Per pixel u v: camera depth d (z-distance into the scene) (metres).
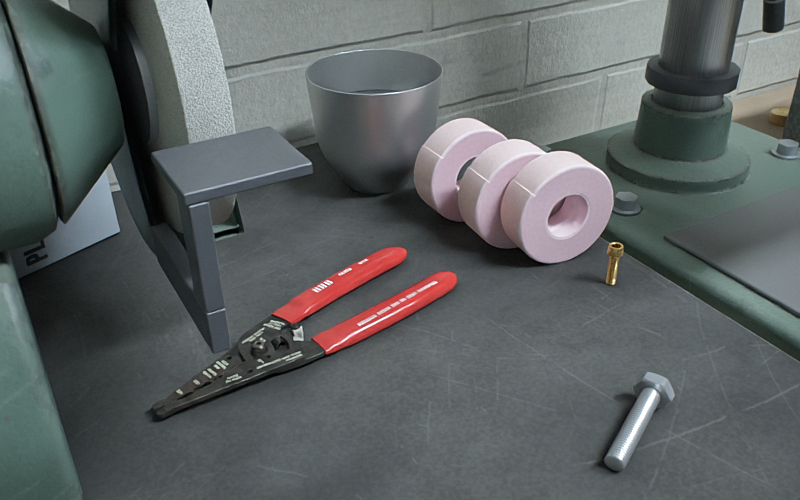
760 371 0.417
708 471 0.360
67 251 0.529
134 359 0.437
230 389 0.405
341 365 0.429
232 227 0.401
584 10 0.780
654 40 0.848
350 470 0.365
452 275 0.486
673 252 0.591
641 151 0.698
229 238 0.548
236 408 0.402
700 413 0.392
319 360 0.433
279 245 0.538
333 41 0.659
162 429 0.390
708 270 0.569
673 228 0.621
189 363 0.433
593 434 0.381
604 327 0.453
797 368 0.419
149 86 0.345
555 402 0.401
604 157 0.735
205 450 0.378
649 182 0.677
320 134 0.573
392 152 0.558
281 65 0.646
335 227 0.558
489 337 0.447
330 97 0.541
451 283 0.480
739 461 0.364
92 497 0.355
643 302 0.473
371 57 0.616
